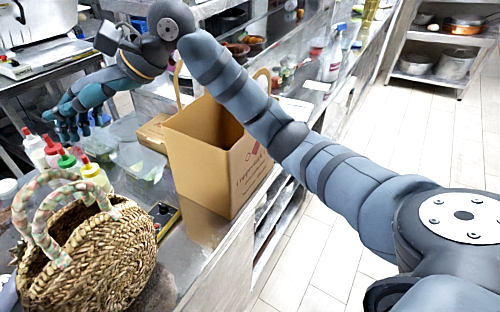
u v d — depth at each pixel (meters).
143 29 3.743
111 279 0.467
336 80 1.374
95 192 0.438
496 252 0.176
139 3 0.843
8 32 1.560
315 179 0.342
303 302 1.410
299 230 1.734
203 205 0.788
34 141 0.784
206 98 0.805
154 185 0.862
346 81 1.489
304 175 0.362
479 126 2.507
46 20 1.677
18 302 0.610
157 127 0.999
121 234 0.479
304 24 1.720
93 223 0.448
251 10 3.404
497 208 0.198
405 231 0.213
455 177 2.042
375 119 2.644
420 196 0.234
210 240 0.709
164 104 1.069
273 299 1.425
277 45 1.483
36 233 0.375
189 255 0.679
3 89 1.470
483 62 2.580
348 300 1.412
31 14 1.576
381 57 2.964
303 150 0.379
